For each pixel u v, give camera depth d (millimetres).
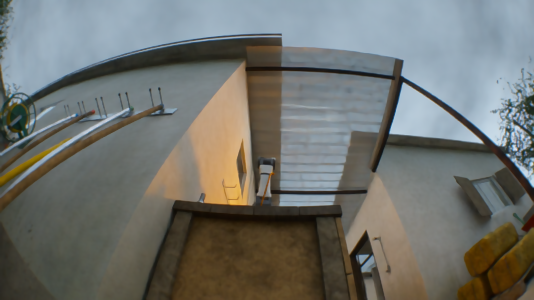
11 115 467
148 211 461
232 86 1498
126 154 600
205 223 592
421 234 1766
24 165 323
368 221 2890
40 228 253
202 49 2227
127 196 437
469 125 975
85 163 542
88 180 468
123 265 311
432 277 1281
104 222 352
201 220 601
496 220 1533
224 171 1308
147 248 425
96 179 477
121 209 397
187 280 420
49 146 641
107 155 591
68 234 286
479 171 2520
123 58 2470
